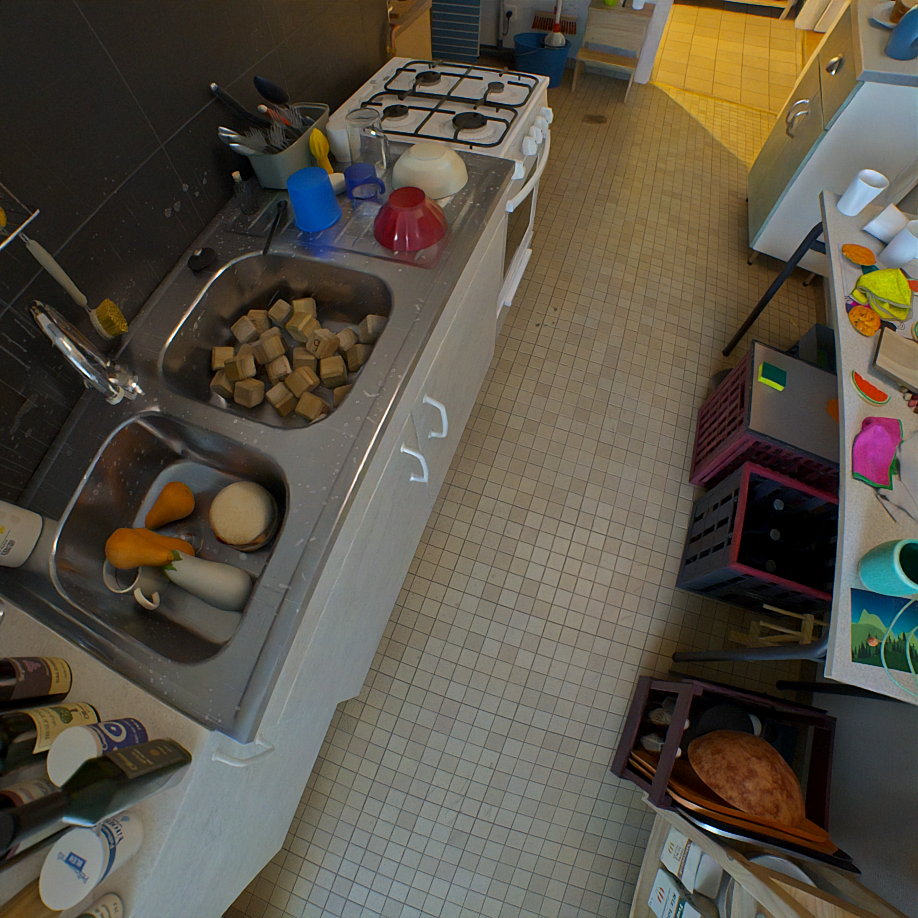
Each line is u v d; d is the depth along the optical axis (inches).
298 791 42.73
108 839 16.96
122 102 24.20
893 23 48.50
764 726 45.01
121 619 24.93
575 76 98.04
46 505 26.01
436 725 50.45
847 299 35.91
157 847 18.65
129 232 28.44
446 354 39.54
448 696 51.74
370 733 50.11
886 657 24.52
